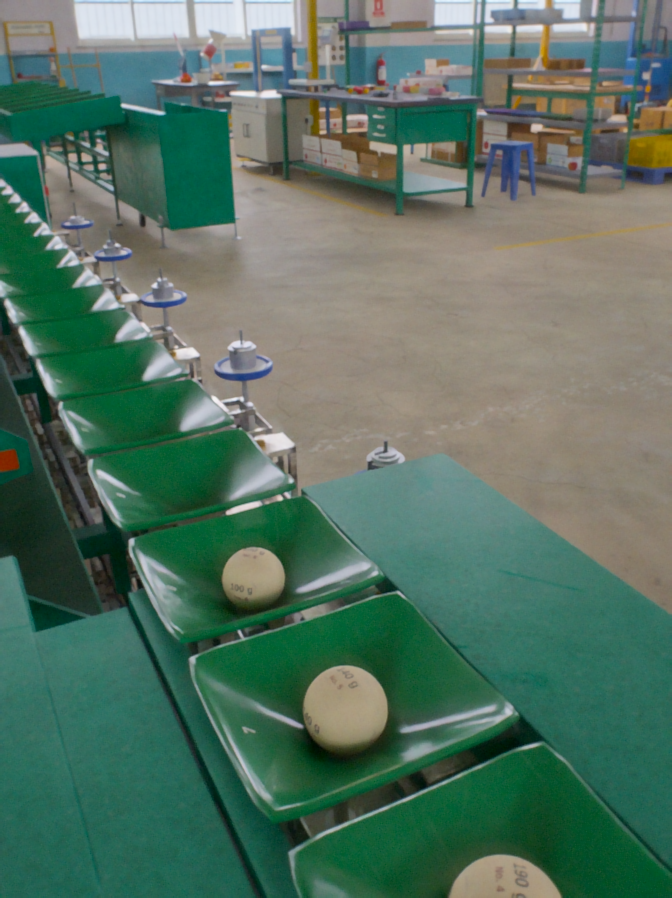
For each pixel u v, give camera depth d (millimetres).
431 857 434
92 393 986
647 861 415
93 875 424
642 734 502
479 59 6505
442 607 618
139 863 431
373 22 13395
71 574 901
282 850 434
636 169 7975
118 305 1326
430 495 772
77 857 434
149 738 509
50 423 2082
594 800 446
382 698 523
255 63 9208
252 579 644
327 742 513
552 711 520
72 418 931
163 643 586
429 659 563
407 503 759
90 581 885
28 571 924
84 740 509
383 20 13455
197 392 991
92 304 1389
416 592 636
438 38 14395
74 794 471
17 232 1923
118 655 579
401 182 6605
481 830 447
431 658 563
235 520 719
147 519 752
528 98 15360
